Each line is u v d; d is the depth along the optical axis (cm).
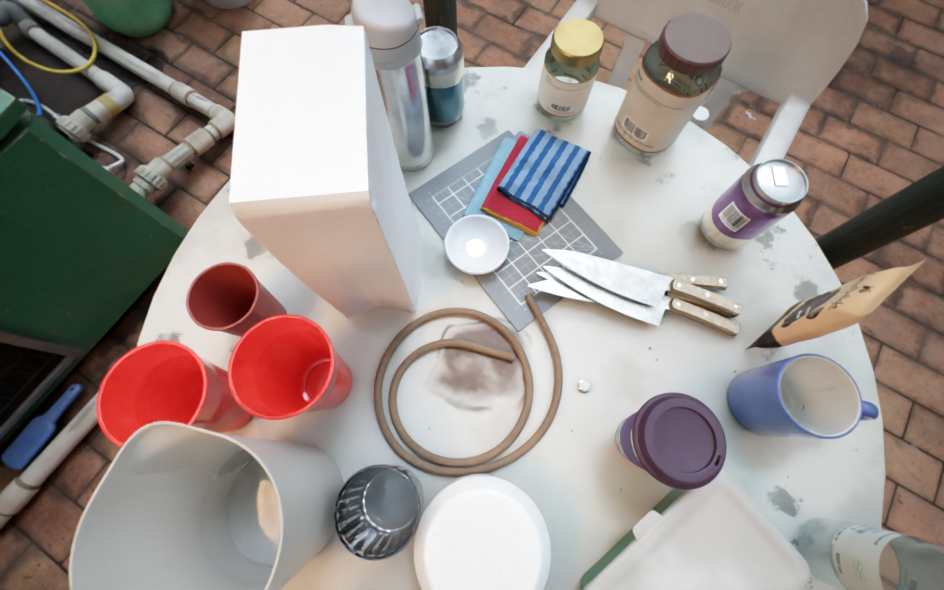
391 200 40.0
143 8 154.9
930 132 151.8
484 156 62.2
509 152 60.9
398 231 42.3
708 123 92.5
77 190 99.7
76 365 125.9
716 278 54.8
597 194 60.7
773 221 49.5
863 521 48.0
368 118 31.6
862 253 69.8
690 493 42.5
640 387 52.5
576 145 62.7
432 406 51.7
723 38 48.5
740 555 40.9
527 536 40.9
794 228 59.2
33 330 107.7
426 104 53.0
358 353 53.7
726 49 48.0
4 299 98.3
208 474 42.2
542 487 49.0
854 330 54.7
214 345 54.0
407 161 59.5
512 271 56.8
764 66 80.7
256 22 167.0
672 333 54.6
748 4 76.1
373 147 32.6
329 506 41.7
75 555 29.5
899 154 149.0
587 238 58.3
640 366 53.3
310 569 46.4
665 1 82.1
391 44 42.1
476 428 51.0
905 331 129.6
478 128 64.1
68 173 96.2
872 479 49.3
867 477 49.4
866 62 161.6
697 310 53.5
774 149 76.7
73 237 104.3
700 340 54.3
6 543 111.7
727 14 78.6
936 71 160.3
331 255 35.7
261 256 57.7
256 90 31.3
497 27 166.5
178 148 137.0
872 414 43.7
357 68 32.2
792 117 78.9
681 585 40.2
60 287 107.9
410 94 48.8
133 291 127.1
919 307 132.0
